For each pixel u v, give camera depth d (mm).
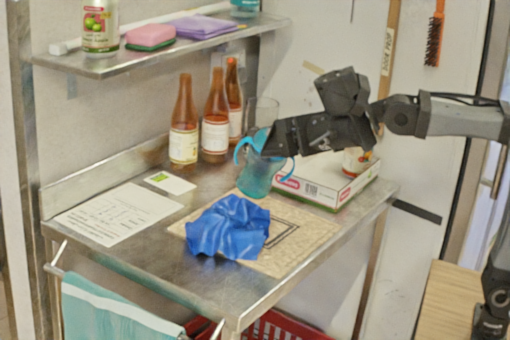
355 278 1752
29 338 1562
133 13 1298
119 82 1359
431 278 1389
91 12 1072
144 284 1216
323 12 1444
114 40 1112
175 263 1220
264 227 1268
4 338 2405
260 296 1143
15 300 1525
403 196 1543
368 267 1633
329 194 1363
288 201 1410
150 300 1792
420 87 1378
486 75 1256
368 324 1790
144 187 1451
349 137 1067
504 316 1156
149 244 1269
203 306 1140
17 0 1074
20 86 1169
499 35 1190
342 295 1807
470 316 1284
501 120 965
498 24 1179
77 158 1364
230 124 1571
